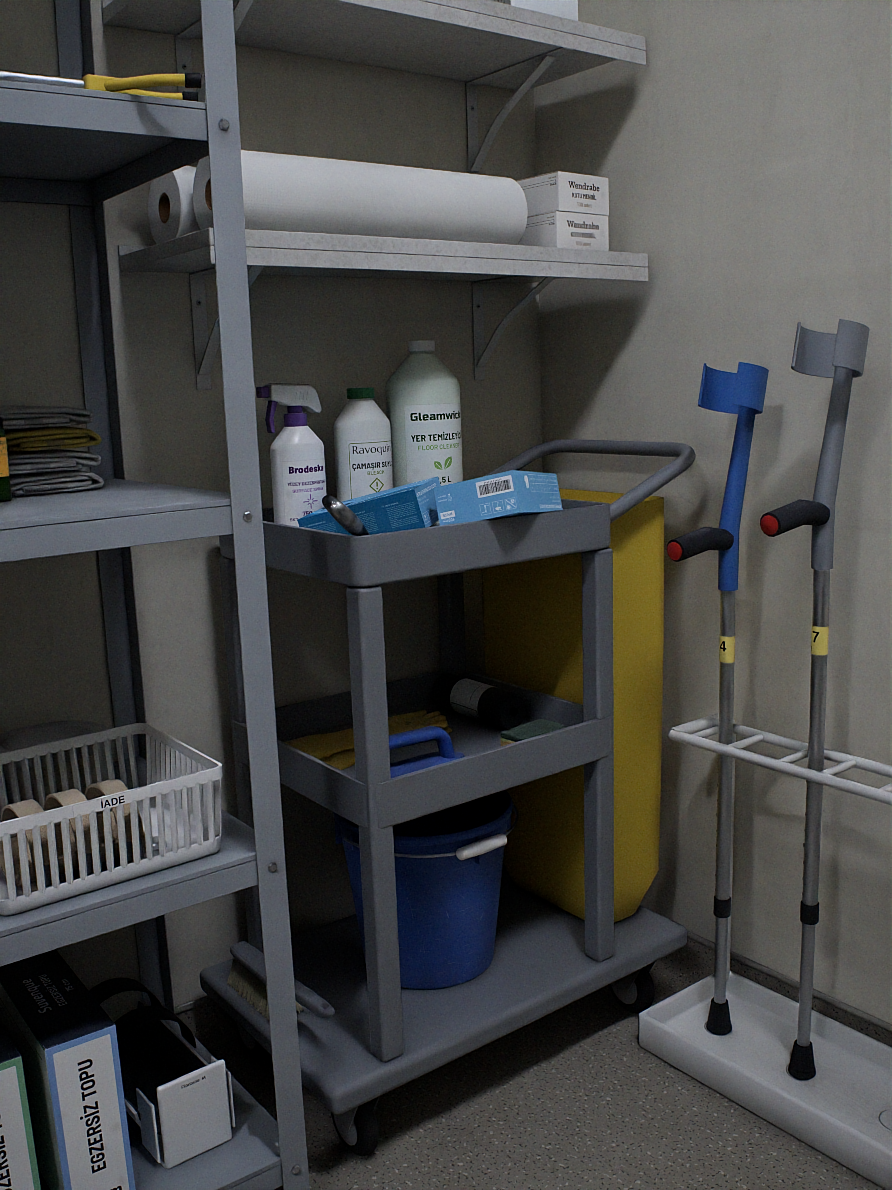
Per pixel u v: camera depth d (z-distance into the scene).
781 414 1.666
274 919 1.334
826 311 1.579
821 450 1.484
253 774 1.291
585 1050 1.766
